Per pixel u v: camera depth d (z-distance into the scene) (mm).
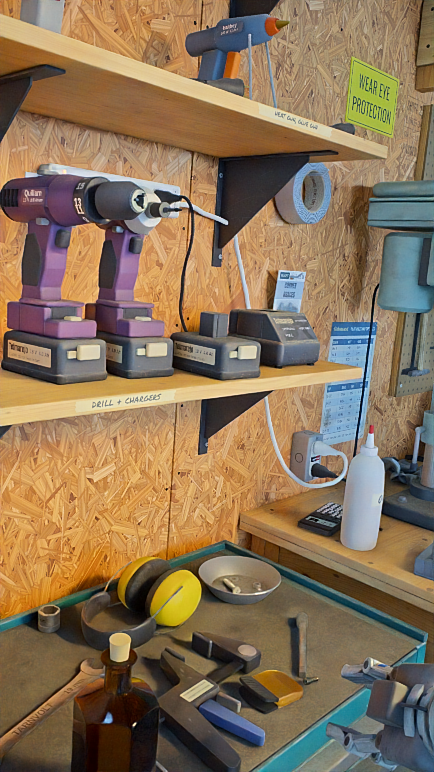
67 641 976
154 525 1243
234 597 1098
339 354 1584
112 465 1144
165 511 1258
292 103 1309
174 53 1083
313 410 1551
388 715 551
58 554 1095
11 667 906
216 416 1263
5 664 912
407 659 1007
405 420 1889
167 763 755
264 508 1450
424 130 1660
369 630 1069
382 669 636
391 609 1212
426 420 1468
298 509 1459
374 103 1502
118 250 896
